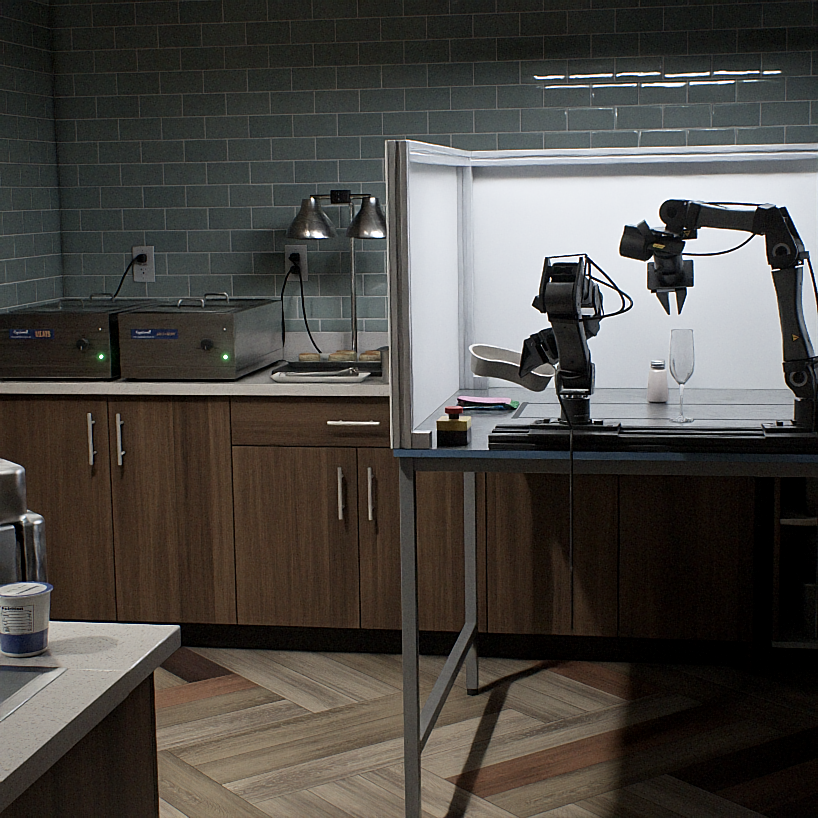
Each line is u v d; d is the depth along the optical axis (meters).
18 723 1.689
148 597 4.857
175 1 5.247
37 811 1.682
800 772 3.805
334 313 5.302
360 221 4.917
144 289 5.407
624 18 5.001
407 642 3.384
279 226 5.292
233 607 4.813
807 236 4.121
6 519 2.645
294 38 5.193
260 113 5.249
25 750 1.607
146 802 2.026
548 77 5.068
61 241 5.446
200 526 4.794
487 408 3.880
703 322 4.199
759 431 3.280
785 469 3.192
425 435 3.304
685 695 4.390
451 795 3.691
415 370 3.589
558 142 5.092
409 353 3.284
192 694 4.469
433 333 3.846
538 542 4.618
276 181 5.272
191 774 3.853
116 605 4.885
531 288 4.266
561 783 3.755
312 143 5.233
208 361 4.718
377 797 3.686
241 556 4.785
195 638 4.935
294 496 4.729
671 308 4.209
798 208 4.115
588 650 4.720
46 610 1.939
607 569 4.593
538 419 3.708
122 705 1.935
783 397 4.025
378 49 5.151
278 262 5.311
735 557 4.523
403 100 5.160
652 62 5.005
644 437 3.234
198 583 4.822
